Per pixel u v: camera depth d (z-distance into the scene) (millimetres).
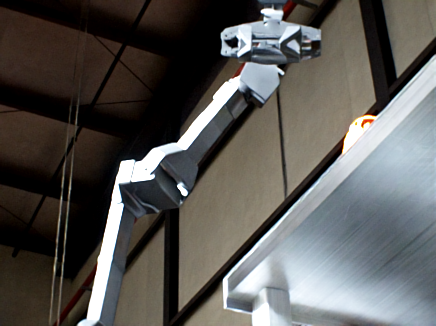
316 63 8030
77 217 13586
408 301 1145
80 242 13354
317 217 985
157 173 1394
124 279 11564
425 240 1028
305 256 1050
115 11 10650
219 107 1438
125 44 10422
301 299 1133
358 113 7112
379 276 1091
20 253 13939
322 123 7637
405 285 1111
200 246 9462
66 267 13838
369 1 7159
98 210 12787
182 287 9636
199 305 9083
